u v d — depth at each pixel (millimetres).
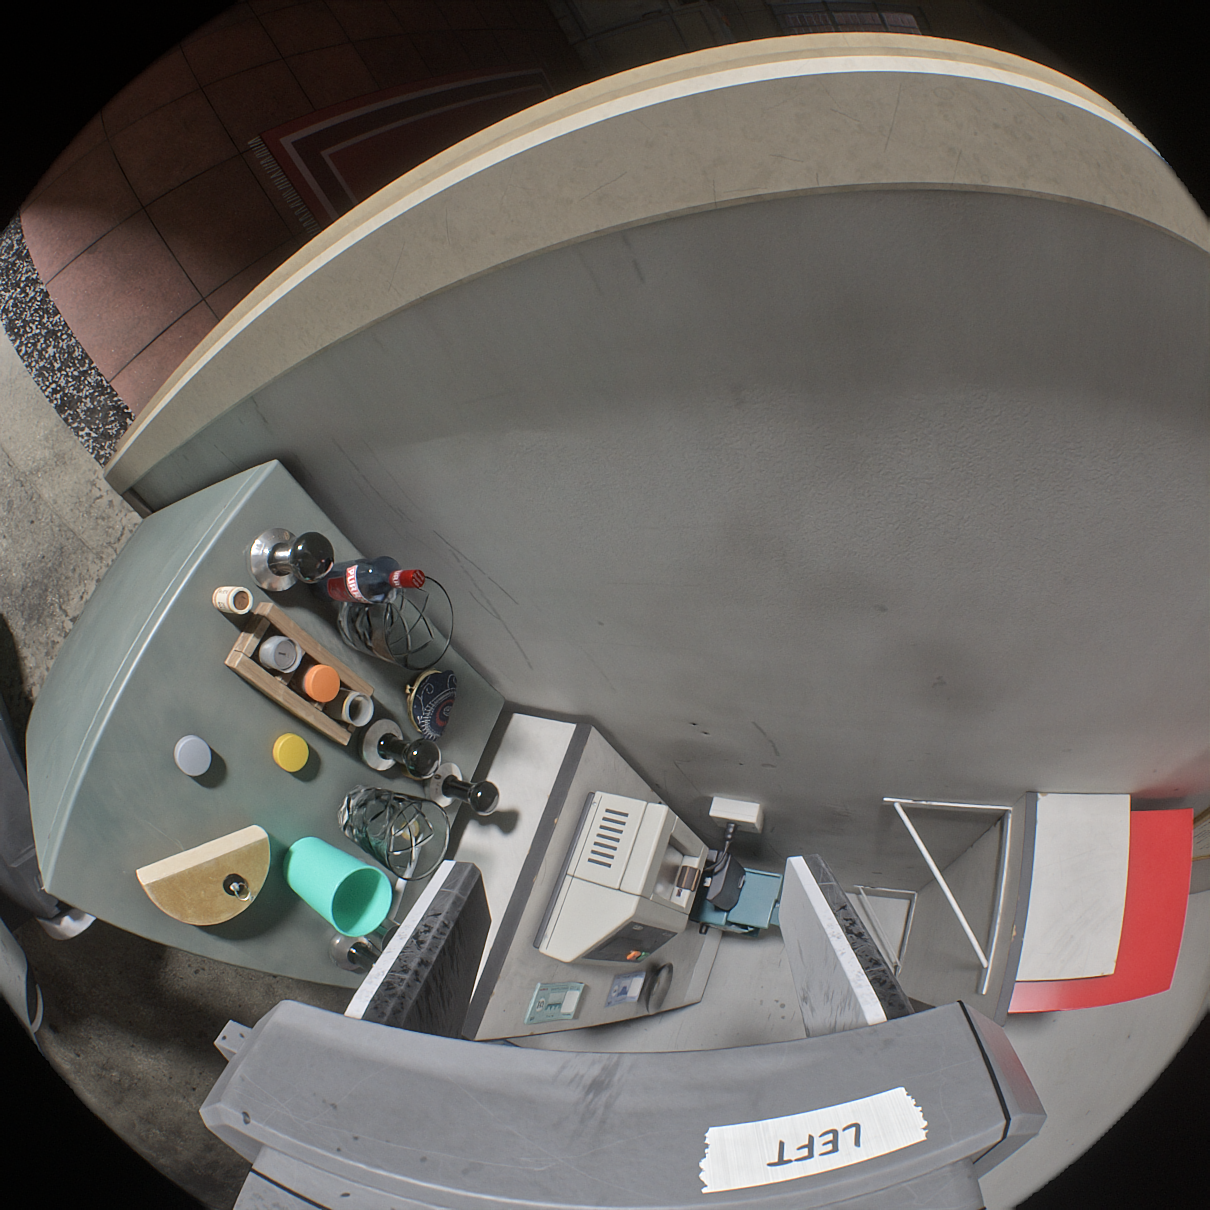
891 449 255
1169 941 304
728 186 163
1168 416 149
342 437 396
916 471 260
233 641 398
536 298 249
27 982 139
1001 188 115
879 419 243
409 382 326
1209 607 209
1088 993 345
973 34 950
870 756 579
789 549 350
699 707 607
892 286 183
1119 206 85
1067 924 406
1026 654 340
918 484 266
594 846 667
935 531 288
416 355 304
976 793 581
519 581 500
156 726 328
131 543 641
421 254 226
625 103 143
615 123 151
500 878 646
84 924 446
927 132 112
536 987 626
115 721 293
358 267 239
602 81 168
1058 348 164
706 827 1152
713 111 137
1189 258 76
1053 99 63
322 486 469
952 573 309
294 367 323
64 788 264
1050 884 449
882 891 1376
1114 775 430
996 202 128
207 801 367
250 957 379
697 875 803
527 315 260
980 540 277
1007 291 158
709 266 208
